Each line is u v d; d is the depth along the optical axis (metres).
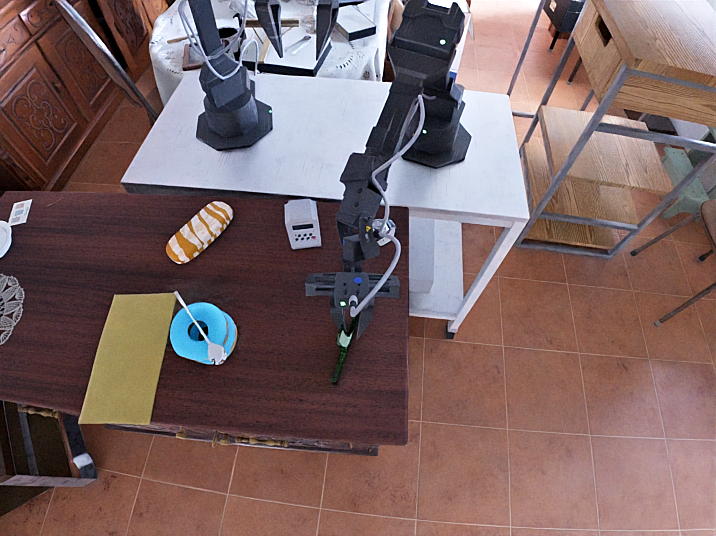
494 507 1.245
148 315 0.673
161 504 1.225
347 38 1.312
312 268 0.731
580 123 1.539
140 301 0.685
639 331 1.576
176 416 0.590
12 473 0.889
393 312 0.689
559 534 1.198
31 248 0.744
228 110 0.890
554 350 1.533
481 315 1.606
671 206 1.825
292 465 1.305
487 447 1.344
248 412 0.597
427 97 0.819
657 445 1.340
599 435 1.364
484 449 1.341
